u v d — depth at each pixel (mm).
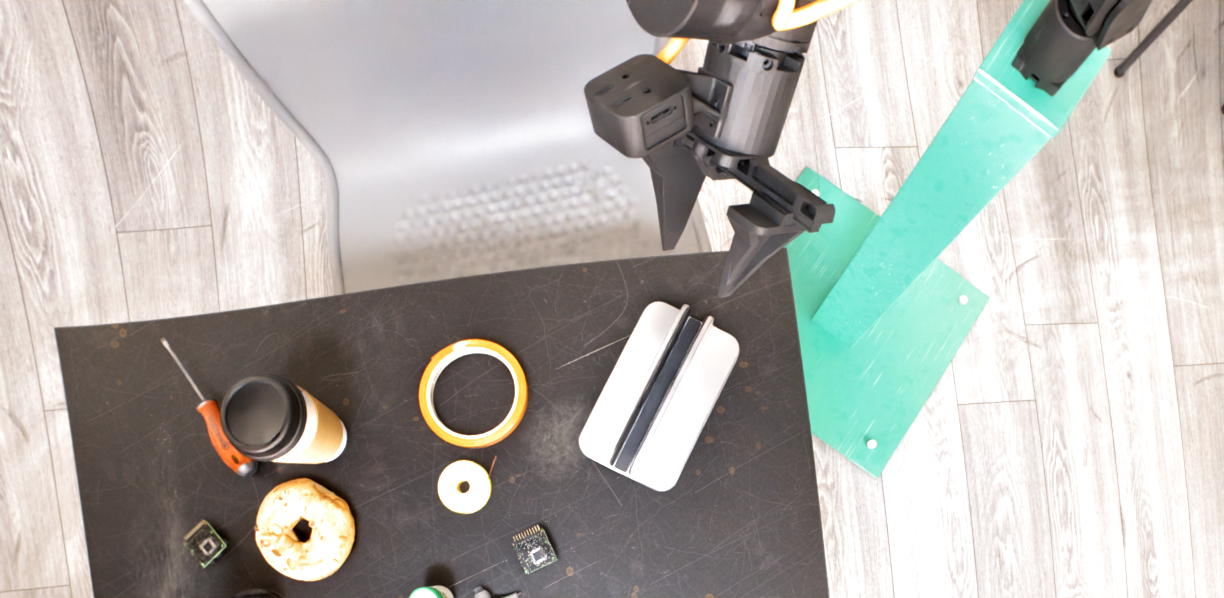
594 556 560
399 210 791
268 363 535
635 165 806
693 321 552
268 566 540
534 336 552
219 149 1217
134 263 1211
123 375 526
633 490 561
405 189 789
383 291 541
